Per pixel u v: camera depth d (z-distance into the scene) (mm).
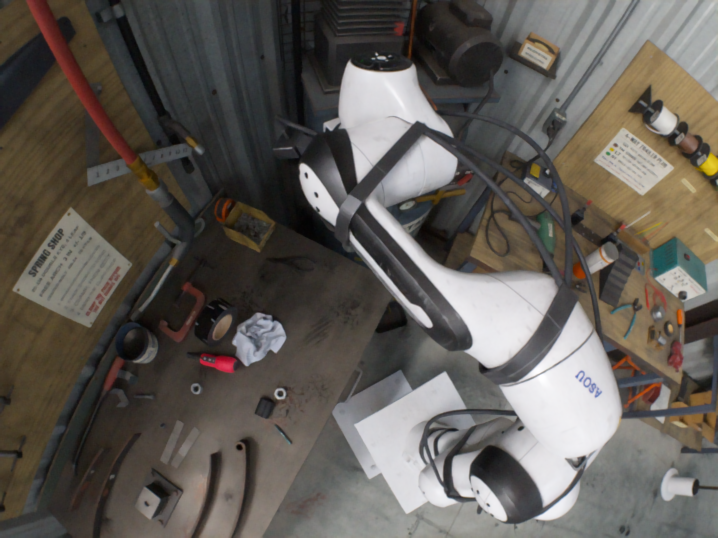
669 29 480
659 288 1075
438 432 761
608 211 1162
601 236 1126
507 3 741
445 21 621
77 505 596
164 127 602
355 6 495
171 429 760
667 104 656
